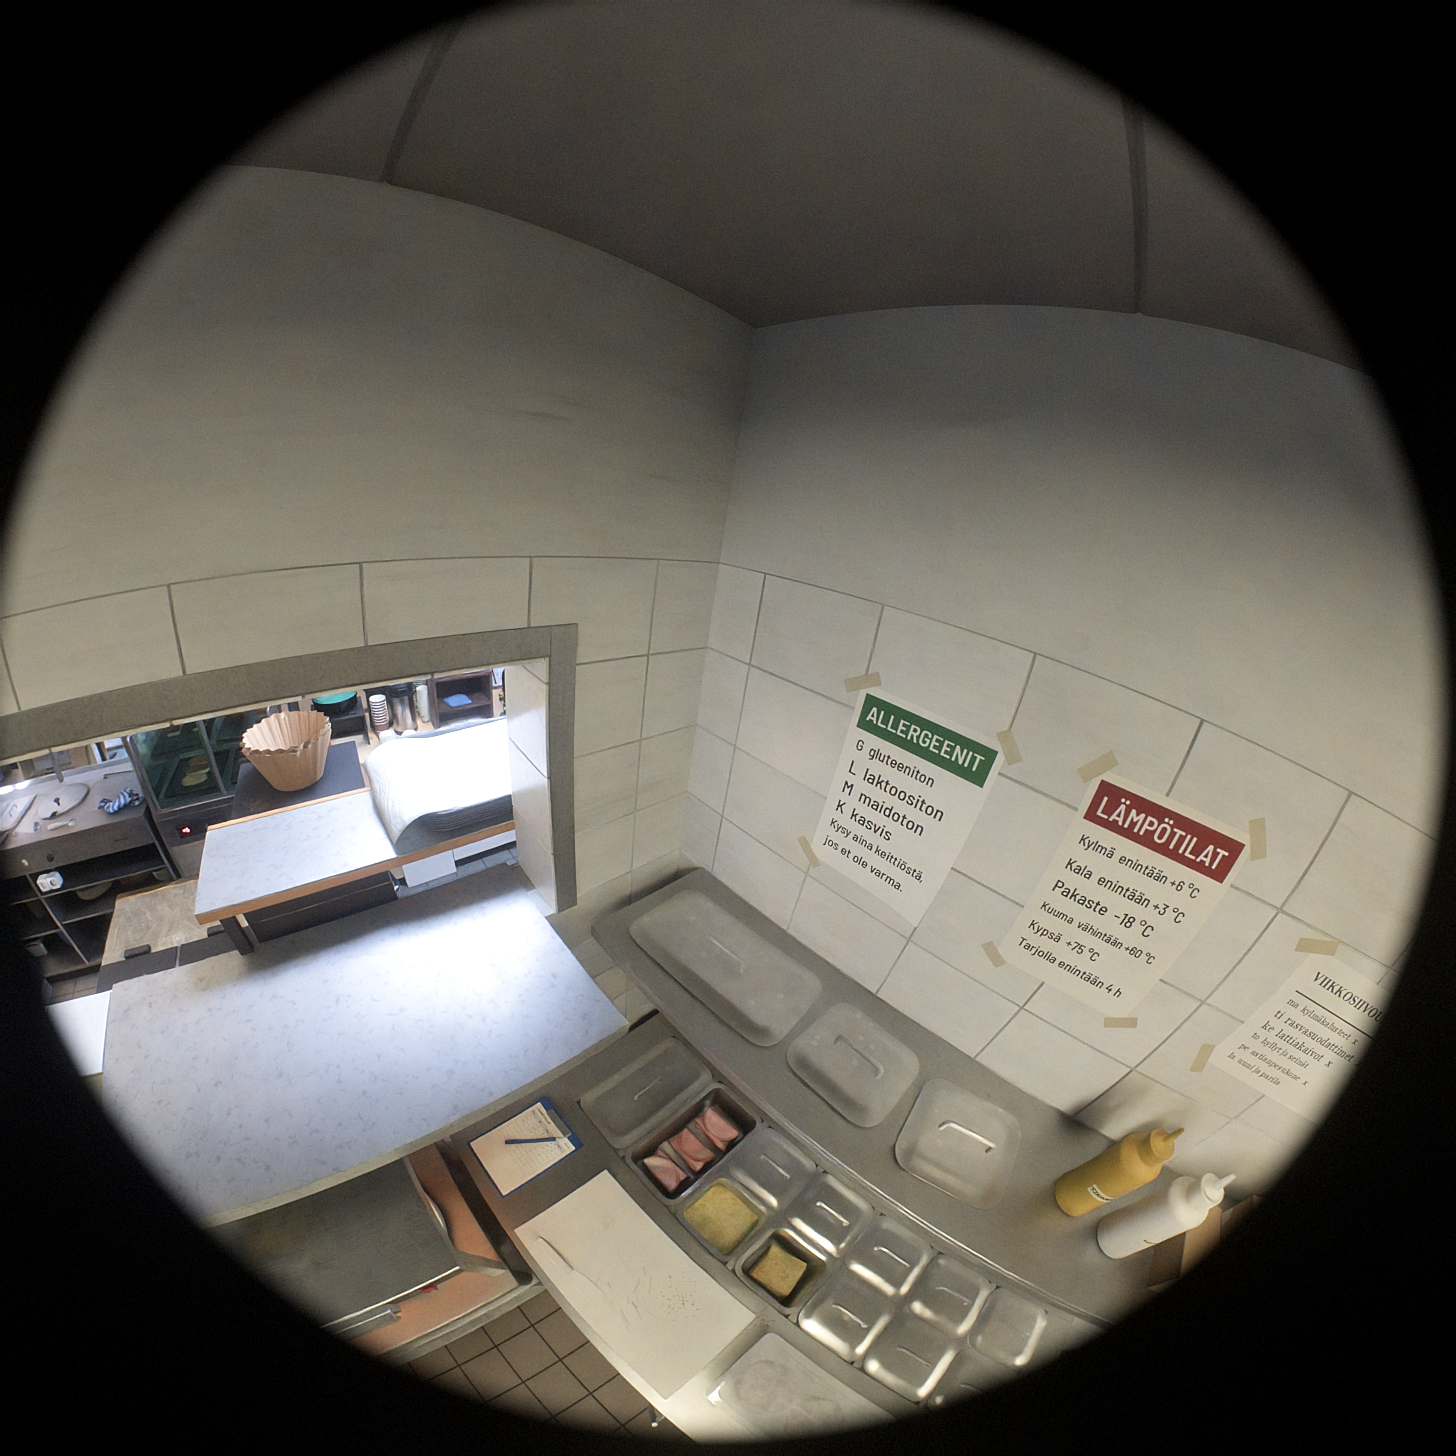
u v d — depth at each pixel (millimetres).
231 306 177
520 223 314
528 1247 495
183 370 173
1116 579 357
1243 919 275
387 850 651
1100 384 313
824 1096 485
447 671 482
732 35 102
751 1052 549
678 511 641
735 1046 556
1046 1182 329
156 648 238
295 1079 340
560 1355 521
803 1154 781
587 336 435
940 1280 457
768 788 753
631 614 654
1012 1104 453
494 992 577
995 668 470
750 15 85
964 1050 546
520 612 529
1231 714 288
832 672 629
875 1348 338
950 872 545
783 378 581
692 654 776
